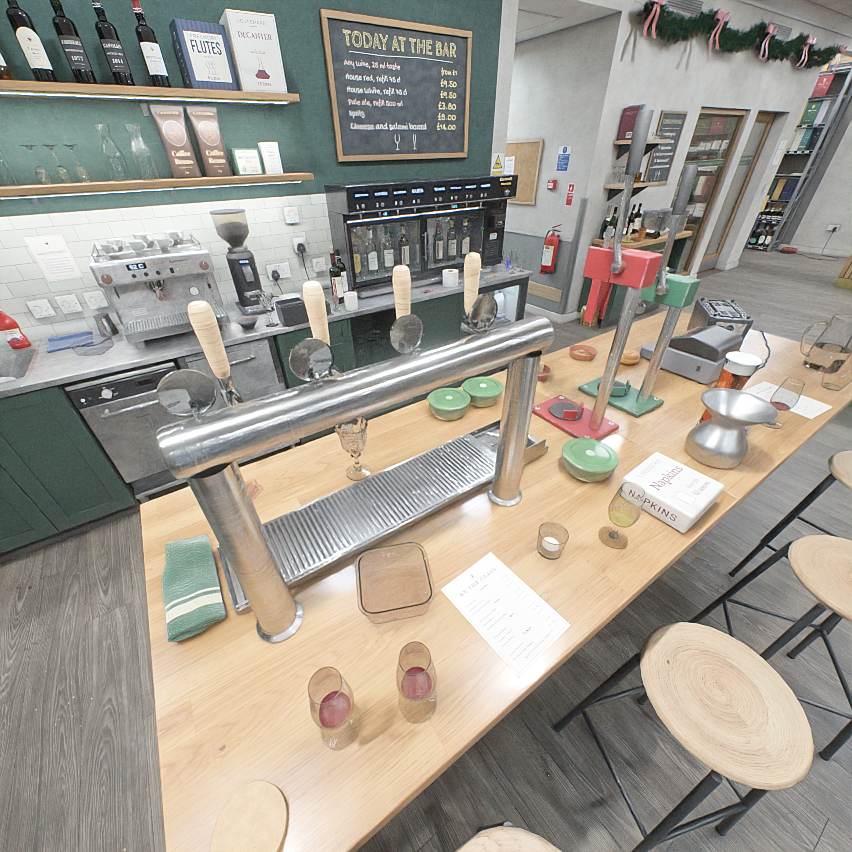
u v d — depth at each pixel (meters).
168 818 0.526
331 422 0.550
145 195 2.045
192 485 0.495
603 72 3.330
